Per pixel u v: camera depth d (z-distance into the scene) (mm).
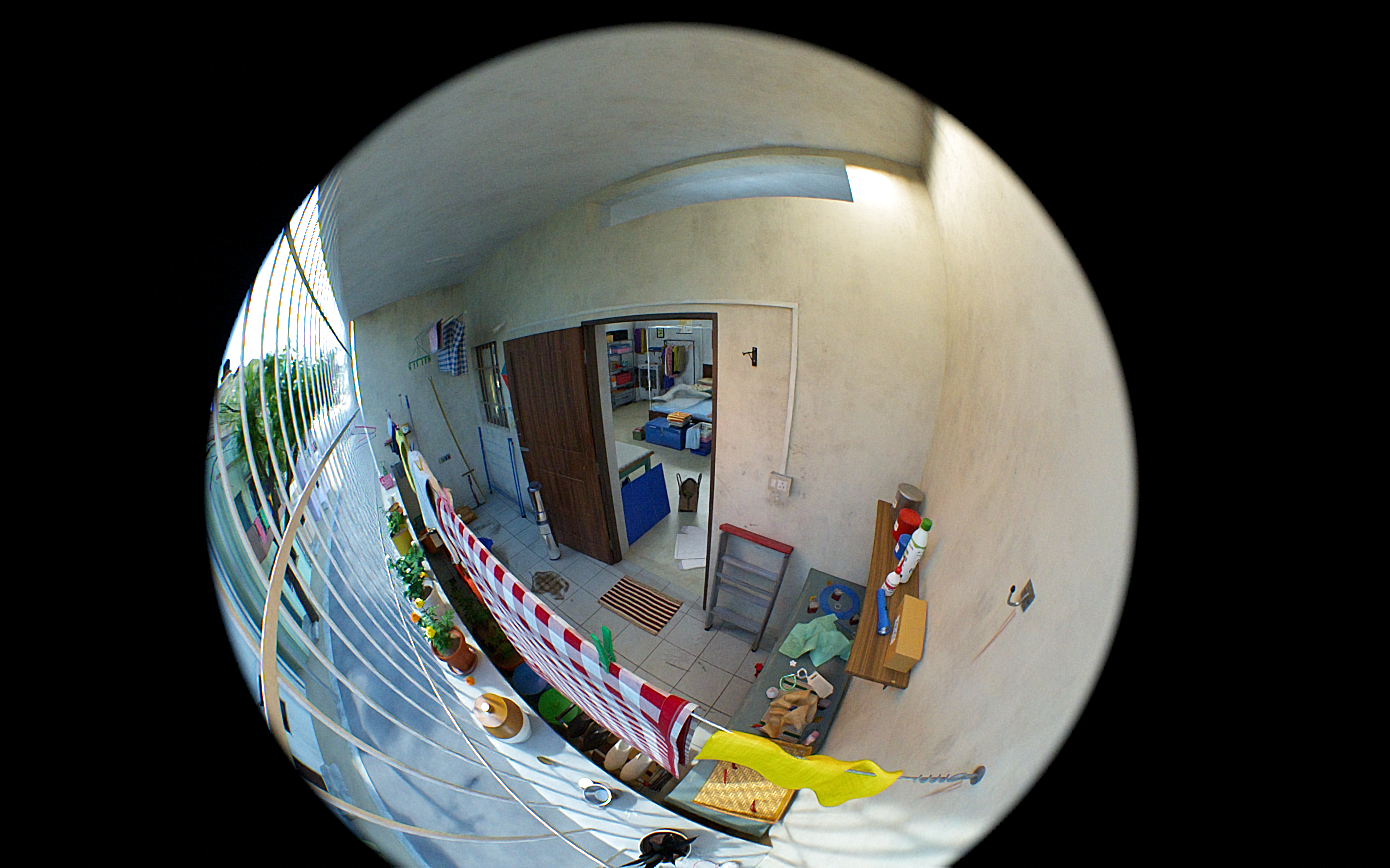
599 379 2123
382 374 2133
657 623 2286
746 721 906
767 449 1492
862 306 902
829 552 1515
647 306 1486
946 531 614
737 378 1412
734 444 1592
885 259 715
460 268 1993
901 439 1052
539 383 2175
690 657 2019
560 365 1999
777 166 751
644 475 3133
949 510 627
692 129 531
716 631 2209
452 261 1675
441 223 859
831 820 266
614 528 2703
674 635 2194
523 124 282
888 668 513
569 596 2520
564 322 1884
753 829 470
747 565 1827
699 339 6442
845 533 1412
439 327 1932
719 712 1619
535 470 2715
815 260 909
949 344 691
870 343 962
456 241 1273
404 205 405
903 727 341
